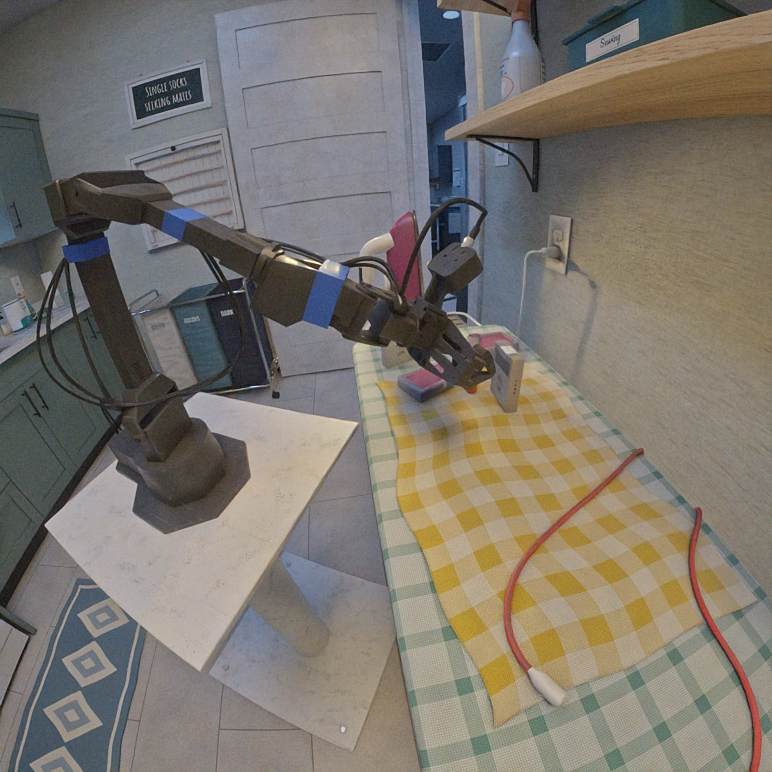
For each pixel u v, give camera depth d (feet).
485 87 2.498
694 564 0.766
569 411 1.541
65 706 1.941
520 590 0.855
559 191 1.982
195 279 6.902
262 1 4.148
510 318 3.125
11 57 3.174
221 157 5.670
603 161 1.511
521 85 1.446
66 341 5.023
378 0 4.106
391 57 4.739
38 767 1.292
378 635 3.022
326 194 6.010
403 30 4.564
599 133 1.464
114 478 1.571
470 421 1.561
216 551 1.207
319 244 6.518
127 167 5.203
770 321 0.826
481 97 2.587
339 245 6.584
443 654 0.728
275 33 4.252
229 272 6.985
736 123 0.731
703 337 1.158
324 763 1.957
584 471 1.210
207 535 1.275
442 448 1.425
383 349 2.024
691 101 0.730
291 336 7.537
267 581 1.957
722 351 1.067
